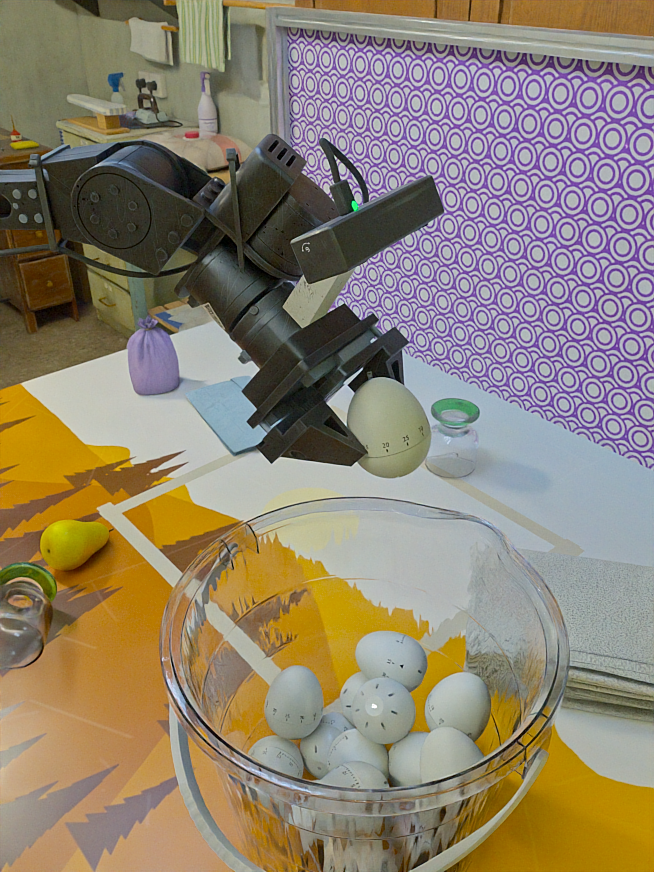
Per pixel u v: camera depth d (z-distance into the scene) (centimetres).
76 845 72.6
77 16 352.0
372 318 55.6
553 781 77.8
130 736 82.5
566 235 120.1
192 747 81.3
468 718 67.8
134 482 121.2
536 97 115.7
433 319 148.8
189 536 110.1
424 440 51.8
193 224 49.3
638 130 105.8
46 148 315.2
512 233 127.7
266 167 47.2
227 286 51.8
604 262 116.8
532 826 73.9
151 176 49.7
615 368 121.8
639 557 105.9
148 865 71.0
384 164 144.2
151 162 50.9
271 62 154.0
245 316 51.9
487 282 135.4
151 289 320.4
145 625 95.9
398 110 137.0
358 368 53.6
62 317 361.2
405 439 50.9
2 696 87.0
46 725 83.7
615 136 108.6
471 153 128.3
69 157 50.6
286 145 51.1
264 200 48.3
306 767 75.7
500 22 133.3
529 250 126.3
